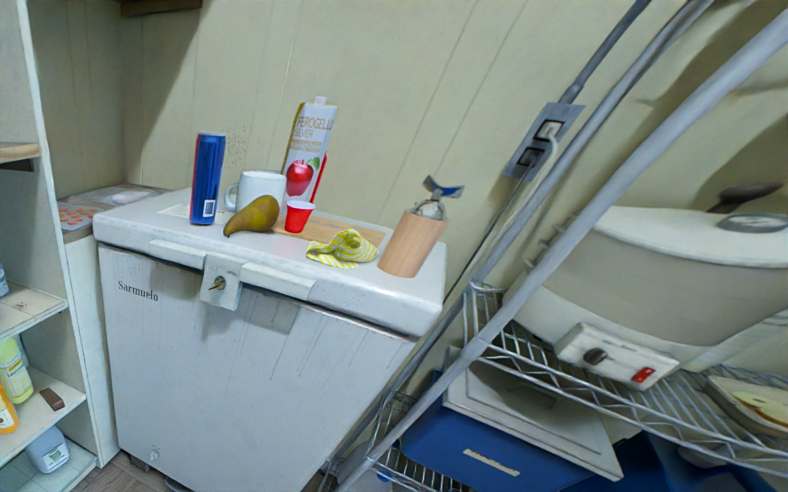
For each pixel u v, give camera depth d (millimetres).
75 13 641
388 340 485
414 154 613
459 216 636
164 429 1043
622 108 419
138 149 948
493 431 615
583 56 412
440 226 408
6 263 802
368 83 578
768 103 372
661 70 389
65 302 757
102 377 1045
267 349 630
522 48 437
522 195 551
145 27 713
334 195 752
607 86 415
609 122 433
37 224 647
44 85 687
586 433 564
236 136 784
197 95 765
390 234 632
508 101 483
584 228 339
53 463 1202
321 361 578
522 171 511
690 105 255
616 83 410
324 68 599
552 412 602
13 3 373
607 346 408
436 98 536
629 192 462
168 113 832
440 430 687
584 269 411
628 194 464
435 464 752
